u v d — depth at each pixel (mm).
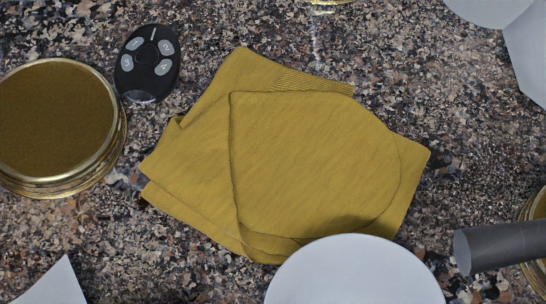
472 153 533
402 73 559
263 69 549
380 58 564
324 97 530
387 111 546
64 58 539
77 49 565
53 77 534
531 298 491
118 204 516
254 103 527
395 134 527
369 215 499
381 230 497
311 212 498
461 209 516
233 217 482
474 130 540
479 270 372
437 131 540
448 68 561
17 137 515
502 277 497
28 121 520
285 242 495
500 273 498
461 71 560
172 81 544
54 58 539
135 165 528
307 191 502
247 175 505
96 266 498
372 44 568
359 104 532
